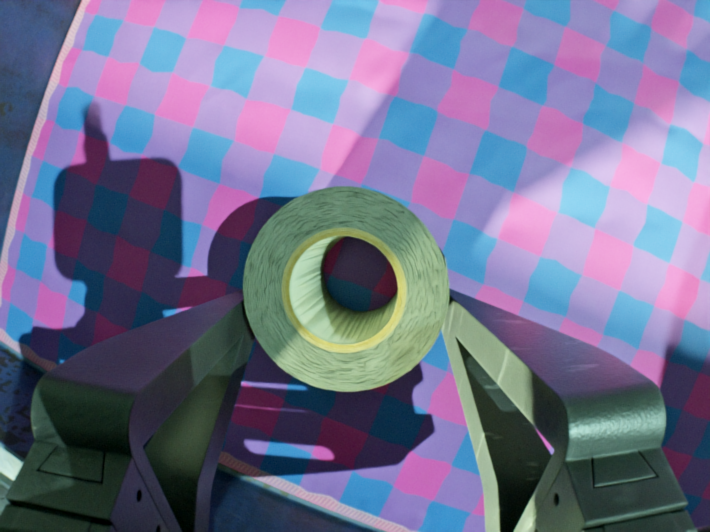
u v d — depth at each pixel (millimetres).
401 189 165
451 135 161
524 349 93
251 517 158
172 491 98
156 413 79
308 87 165
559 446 72
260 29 166
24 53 156
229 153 170
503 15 156
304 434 174
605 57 153
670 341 157
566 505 67
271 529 155
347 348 121
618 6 151
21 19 147
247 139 169
